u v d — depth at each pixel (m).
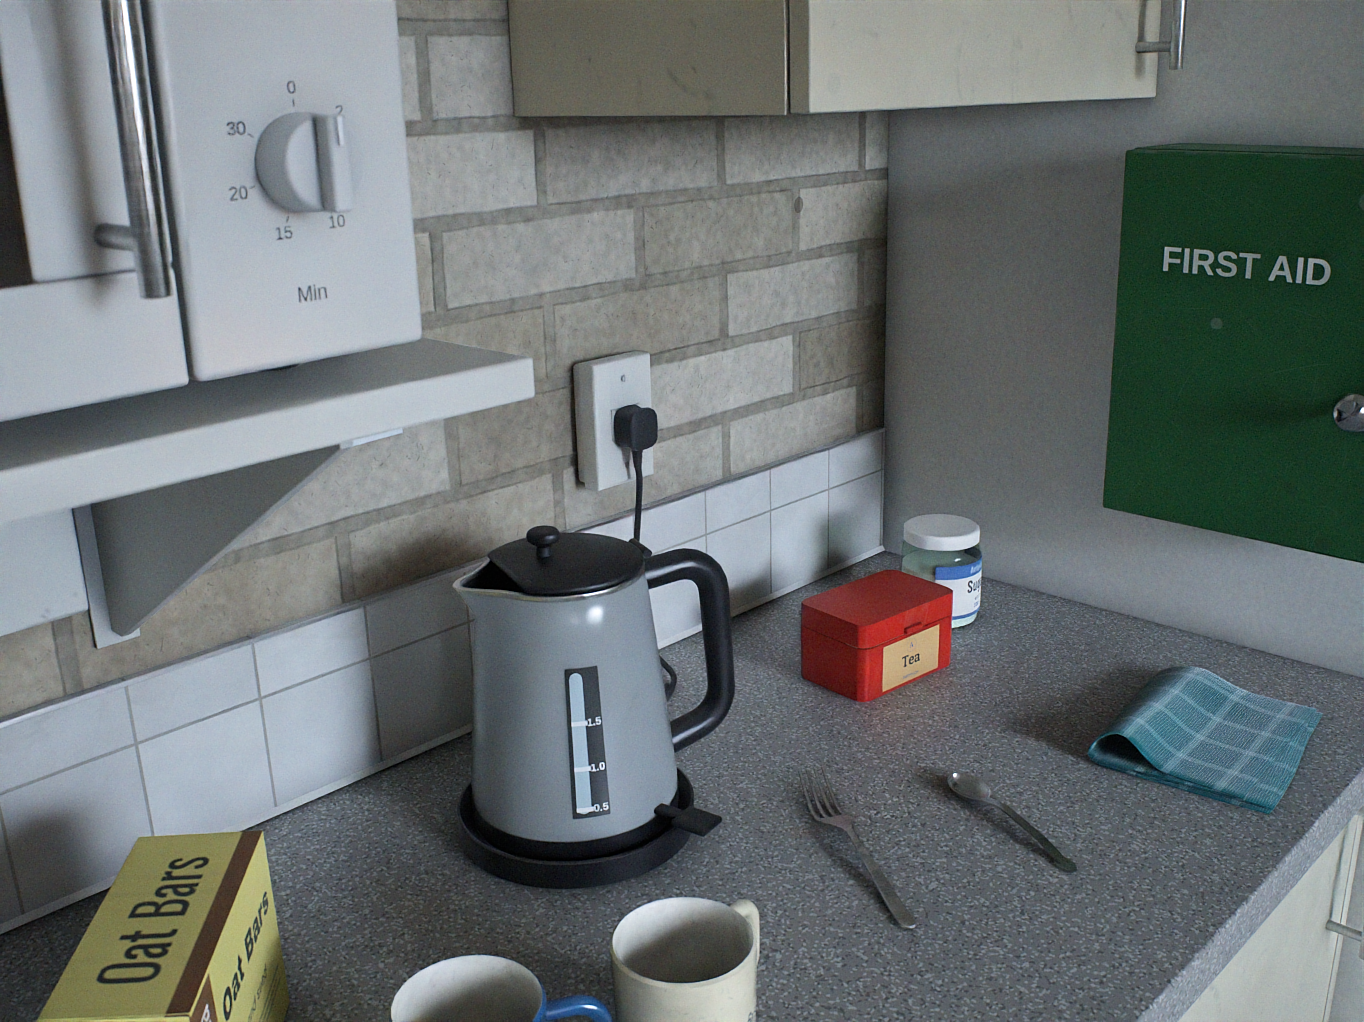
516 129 1.091
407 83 1.008
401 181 0.576
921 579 1.285
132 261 0.497
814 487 1.464
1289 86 1.143
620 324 1.219
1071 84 1.111
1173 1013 0.827
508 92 1.077
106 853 0.942
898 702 1.202
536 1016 0.670
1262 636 1.282
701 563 0.993
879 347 1.516
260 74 0.519
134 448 0.498
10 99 0.454
